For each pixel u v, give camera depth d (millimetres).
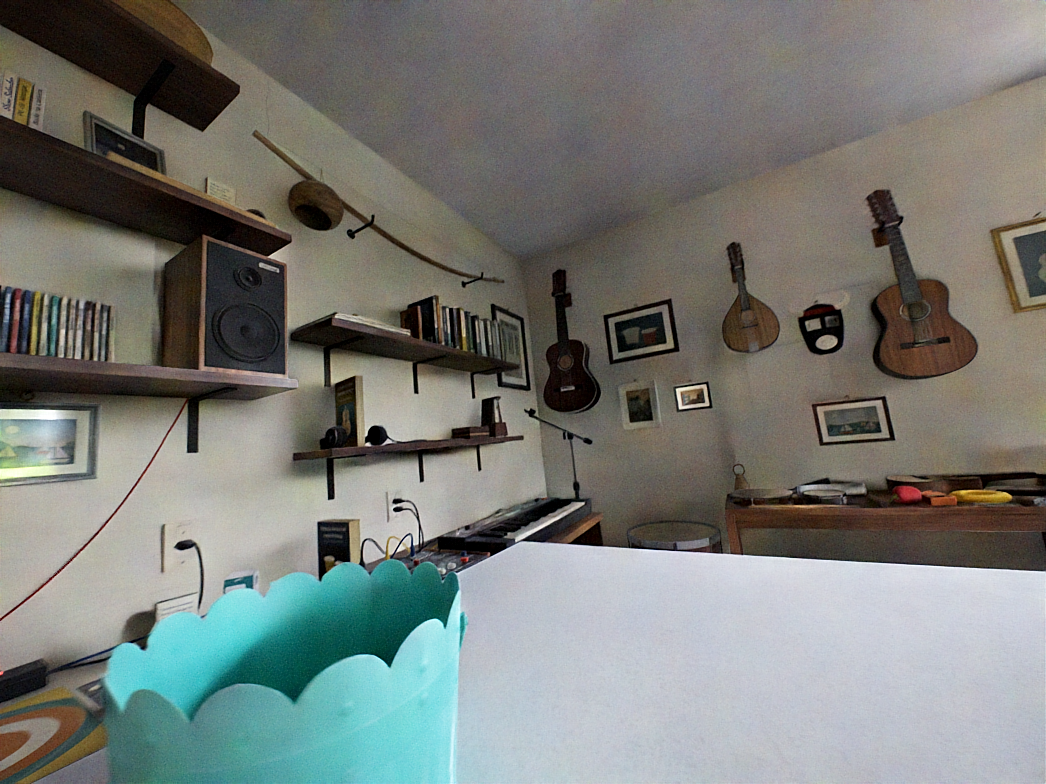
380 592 329
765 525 1717
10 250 793
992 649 320
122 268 947
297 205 1278
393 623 321
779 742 253
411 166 1888
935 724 252
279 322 1018
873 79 1627
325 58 1332
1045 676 282
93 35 853
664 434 2381
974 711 258
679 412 2347
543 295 2878
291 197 1275
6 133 663
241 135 1254
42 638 752
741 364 2199
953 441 1745
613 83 1542
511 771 252
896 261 1774
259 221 1025
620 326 2560
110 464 877
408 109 1569
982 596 407
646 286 2501
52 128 873
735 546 1759
